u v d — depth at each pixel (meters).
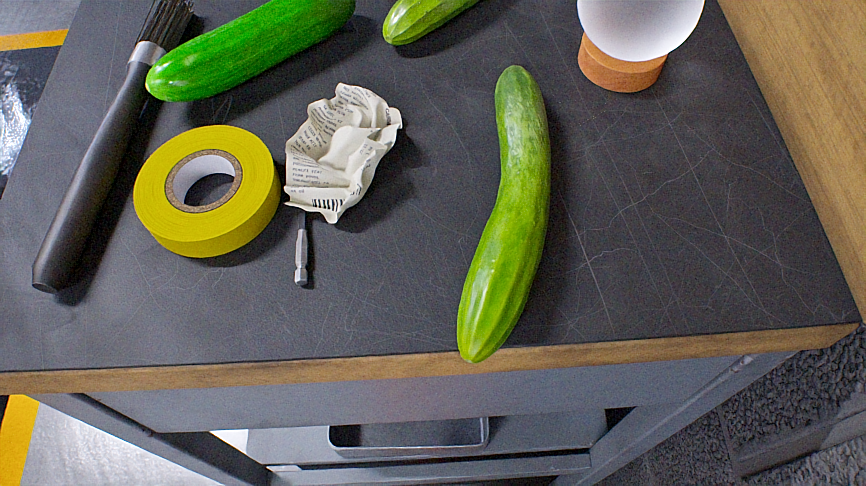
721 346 0.329
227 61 0.384
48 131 0.397
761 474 0.464
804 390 0.405
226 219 0.334
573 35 0.435
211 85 0.386
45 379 0.318
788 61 0.370
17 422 1.185
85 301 0.330
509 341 0.314
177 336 0.319
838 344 0.367
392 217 0.355
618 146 0.380
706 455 0.564
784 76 0.376
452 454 0.740
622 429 0.622
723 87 0.406
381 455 0.738
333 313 0.324
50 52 1.764
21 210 0.364
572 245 0.343
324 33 0.417
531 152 0.341
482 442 0.750
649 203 0.357
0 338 0.319
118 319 0.324
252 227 0.342
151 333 0.320
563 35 0.435
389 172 0.373
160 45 0.415
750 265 0.334
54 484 1.122
